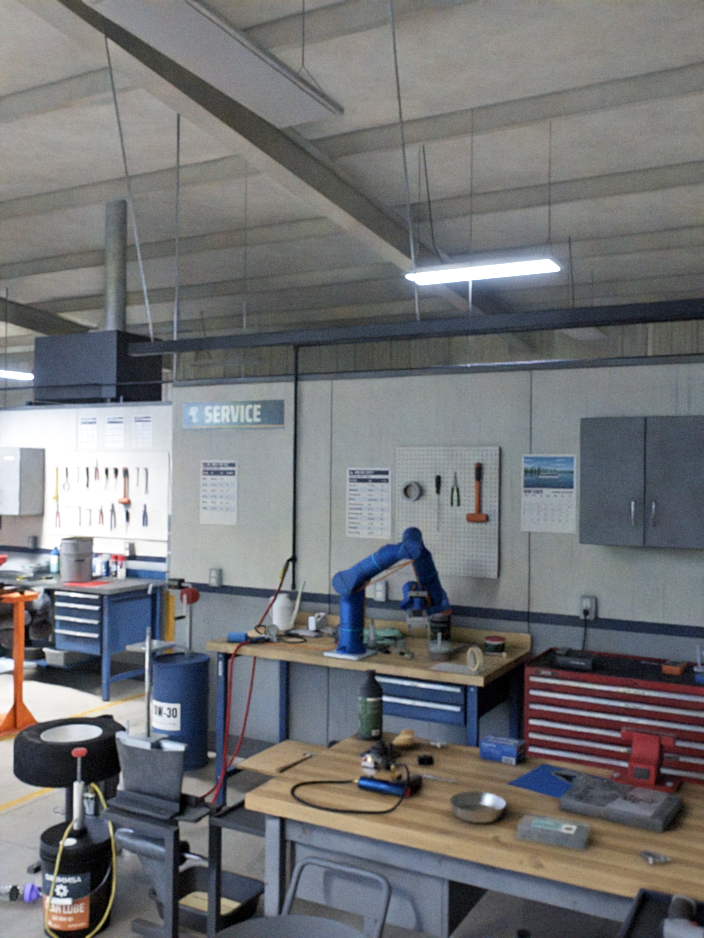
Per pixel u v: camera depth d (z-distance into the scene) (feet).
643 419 13.554
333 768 9.030
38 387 27.206
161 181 25.624
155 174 25.734
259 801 8.223
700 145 21.917
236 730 18.380
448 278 22.109
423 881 7.746
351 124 21.950
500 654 14.884
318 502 17.486
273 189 26.002
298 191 22.228
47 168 25.323
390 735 10.194
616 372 14.753
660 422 13.434
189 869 12.473
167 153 24.009
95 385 26.170
